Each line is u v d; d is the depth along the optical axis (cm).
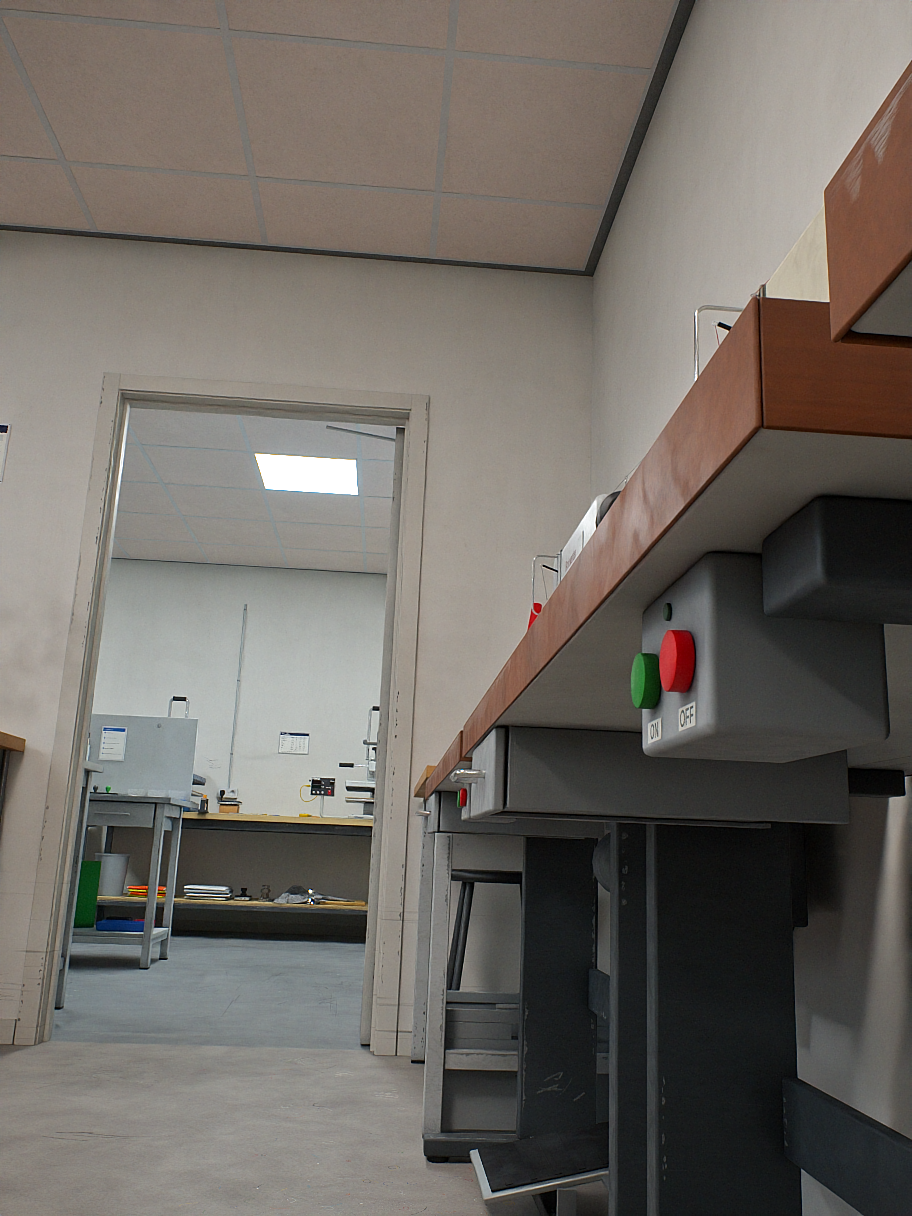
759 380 27.6
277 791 743.5
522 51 269.9
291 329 359.2
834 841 148.3
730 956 112.7
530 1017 209.0
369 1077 274.7
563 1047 208.1
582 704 78.3
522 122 296.1
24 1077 258.1
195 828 725.5
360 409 354.5
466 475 351.5
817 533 31.9
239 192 333.2
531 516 349.9
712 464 31.0
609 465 324.4
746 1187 107.3
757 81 201.7
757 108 200.8
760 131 198.2
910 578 31.7
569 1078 206.8
